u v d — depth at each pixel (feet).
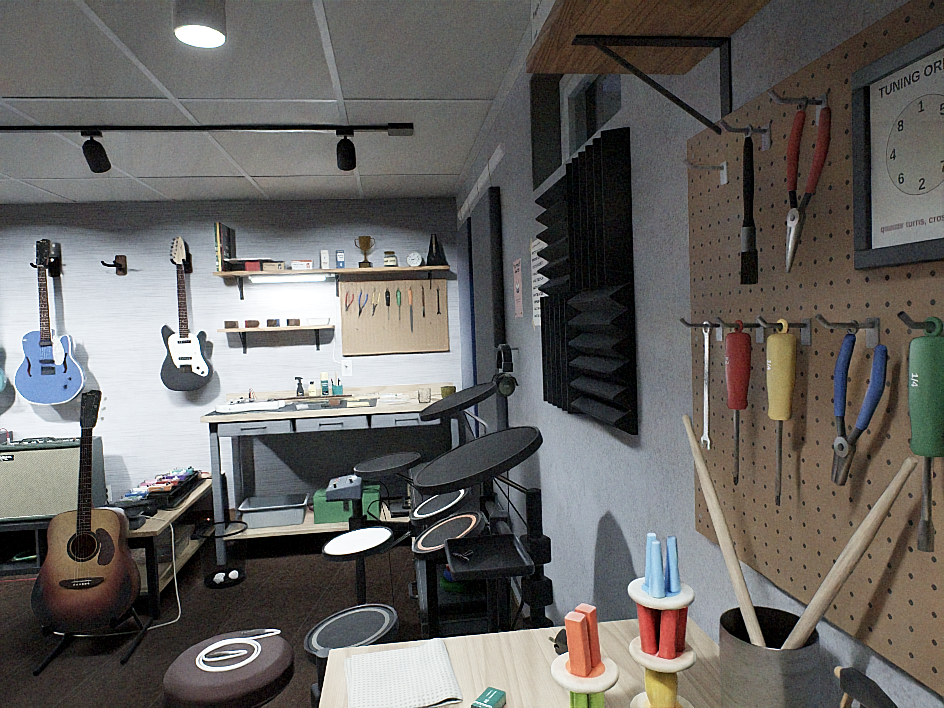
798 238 2.250
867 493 2.079
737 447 2.636
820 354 2.277
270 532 12.187
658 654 2.499
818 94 2.227
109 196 12.805
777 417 2.315
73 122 8.316
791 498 2.483
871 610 2.084
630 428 4.117
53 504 12.220
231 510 13.825
